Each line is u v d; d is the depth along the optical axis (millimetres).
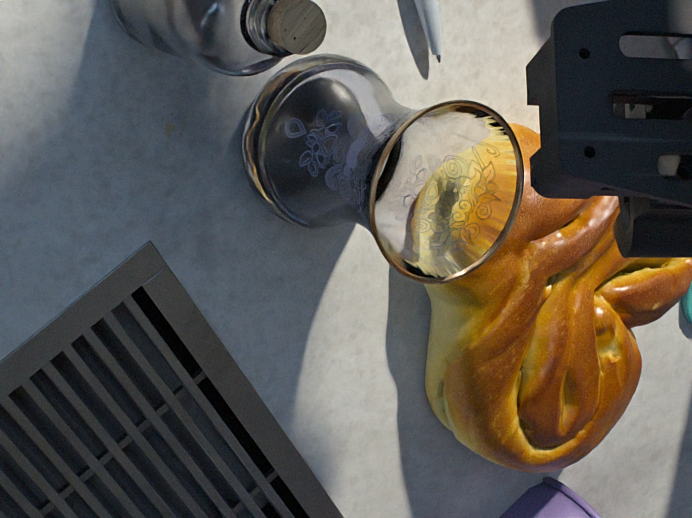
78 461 542
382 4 481
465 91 514
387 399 538
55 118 426
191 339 477
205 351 482
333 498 538
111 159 441
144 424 485
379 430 540
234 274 480
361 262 510
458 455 569
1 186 423
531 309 504
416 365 541
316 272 500
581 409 531
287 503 602
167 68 442
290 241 490
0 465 521
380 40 485
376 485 548
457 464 571
